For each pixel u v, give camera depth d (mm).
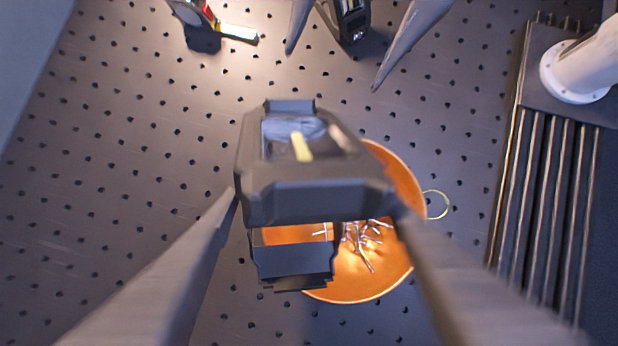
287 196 107
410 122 512
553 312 426
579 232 434
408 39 187
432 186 490
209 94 528
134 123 520
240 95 526
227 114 520
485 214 480
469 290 74
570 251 429
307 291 371
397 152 502
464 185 490
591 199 442
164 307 72
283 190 106
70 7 686
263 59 539
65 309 463
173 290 77
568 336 62
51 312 463
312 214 114
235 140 511
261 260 213
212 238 99
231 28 541
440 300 75
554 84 461
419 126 510
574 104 464
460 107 515
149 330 66
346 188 110
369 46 540
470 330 64
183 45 547
